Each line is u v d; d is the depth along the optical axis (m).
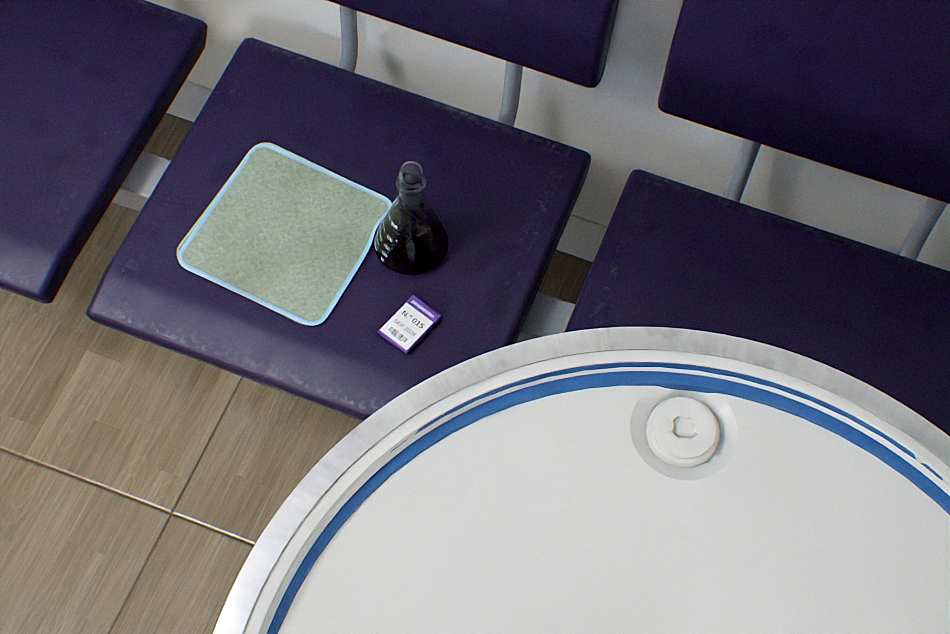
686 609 0.997
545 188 1.762
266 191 1.745
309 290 1.683
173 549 2.007
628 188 1.767
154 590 1.982
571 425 1.054
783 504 1.031
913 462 1.038
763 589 1.004
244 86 1.820
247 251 1.705
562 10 1.581
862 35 1.471
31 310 2.164
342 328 1.665
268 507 2.035
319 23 1.956
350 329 1.664
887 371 1.659
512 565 1.008
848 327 1.684
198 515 2.028
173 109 2.312
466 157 1.780
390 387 1.635
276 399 2.107
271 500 2.039
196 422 2.089
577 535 1.018
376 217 1.728
